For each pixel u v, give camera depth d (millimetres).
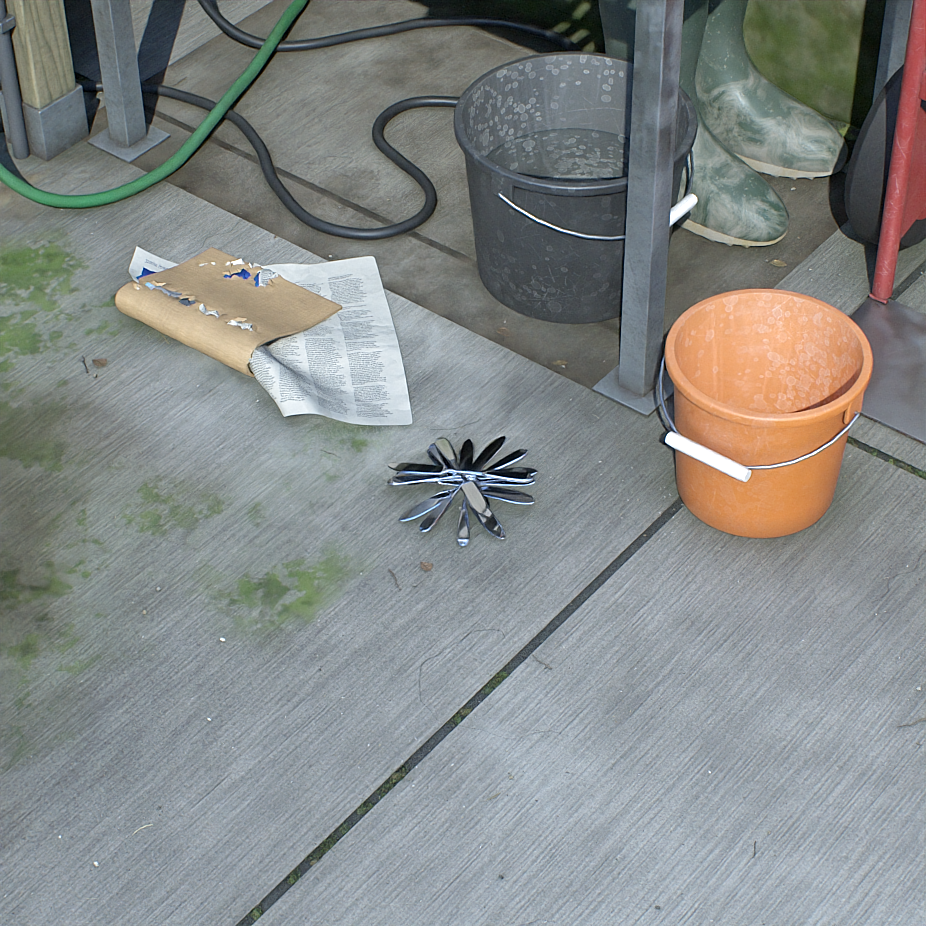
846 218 2888
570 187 2564
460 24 3237
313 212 2909
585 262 2659
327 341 2699
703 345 2482
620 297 2718
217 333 2657
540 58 2766
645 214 2457
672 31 2309
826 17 2970
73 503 2509
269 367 2612
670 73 2344
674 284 2790
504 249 2688
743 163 2854
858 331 2414
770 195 2824
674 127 2402
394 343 2707
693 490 2457
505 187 2595
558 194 2571
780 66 3066
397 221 2893
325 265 2824
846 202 2746
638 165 2423
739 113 2936
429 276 2807
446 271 2814
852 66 2987
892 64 2845
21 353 2704
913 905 2096
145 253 2795
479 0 3293
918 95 2552
